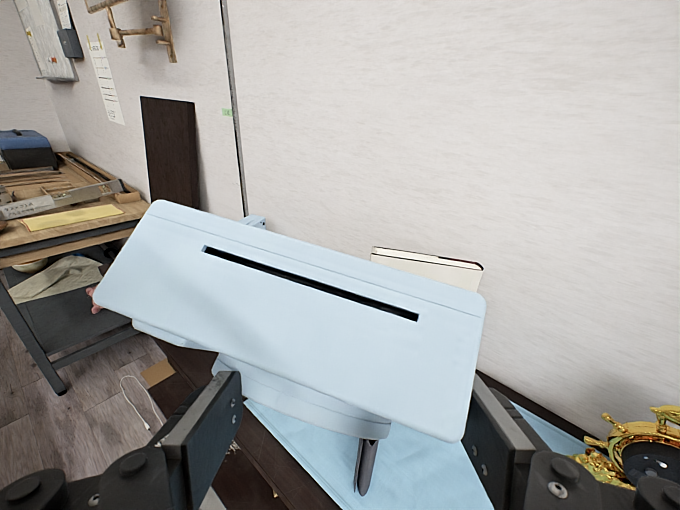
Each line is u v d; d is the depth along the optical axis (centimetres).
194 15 71.4
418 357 8.6
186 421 8.1
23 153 166.2
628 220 33.6
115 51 107.7
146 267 10.3
